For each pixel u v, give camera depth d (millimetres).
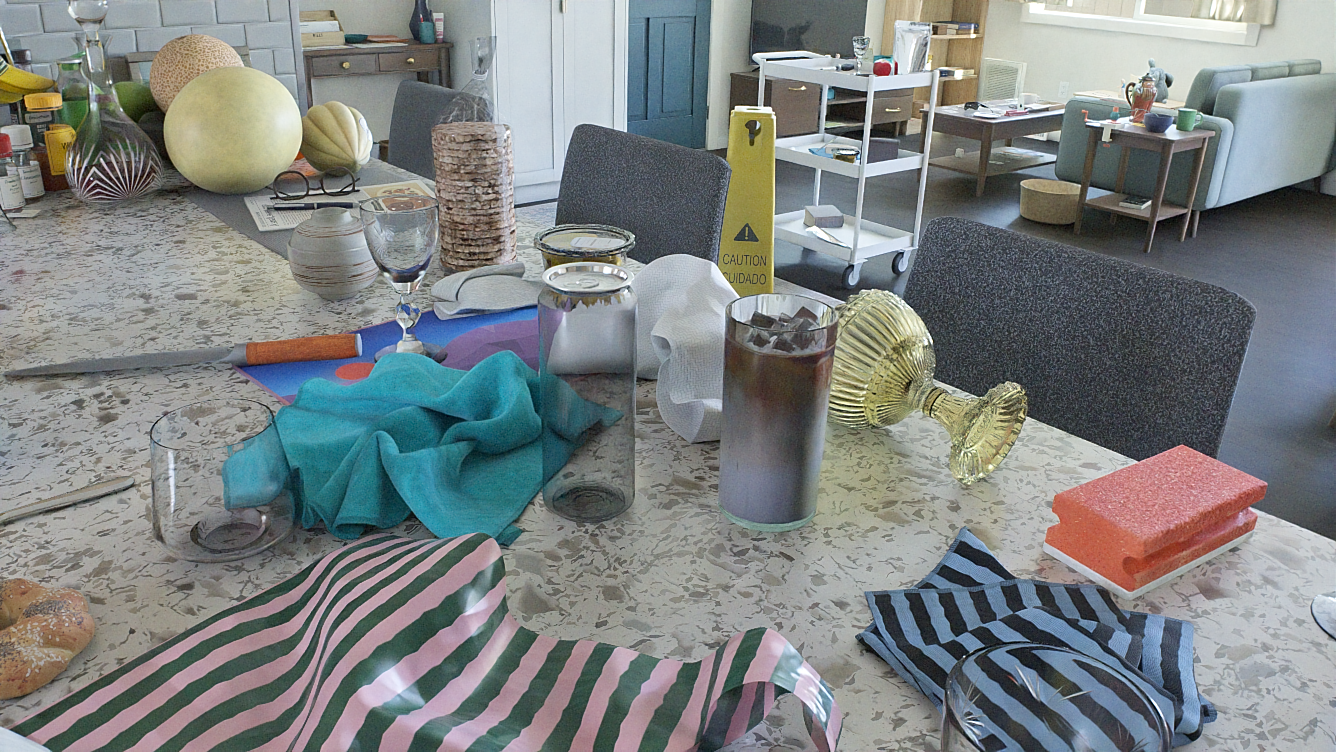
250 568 634
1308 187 6182
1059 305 1061
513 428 759
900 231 4271
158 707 506
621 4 5124
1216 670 565
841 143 4406
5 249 1252
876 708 533
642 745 486
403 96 2120
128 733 491
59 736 488
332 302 1096
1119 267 1013
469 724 490
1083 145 5277
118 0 1811
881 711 531
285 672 541
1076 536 651
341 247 1059
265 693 525
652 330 844
